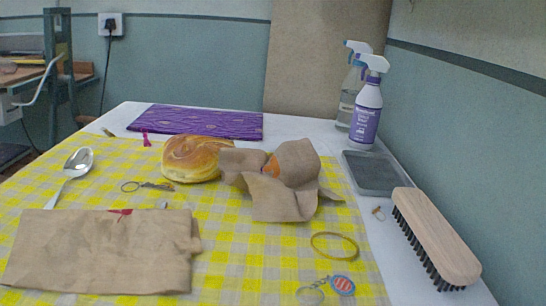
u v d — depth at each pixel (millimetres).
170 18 1425
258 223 437
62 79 1196
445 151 516
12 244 327
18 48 1094
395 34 787
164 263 329
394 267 374
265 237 411
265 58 1494
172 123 752
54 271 294
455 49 499
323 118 954
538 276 275
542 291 264
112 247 337
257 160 537
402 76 730
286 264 367
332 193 519
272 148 687
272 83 917
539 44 304
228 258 367
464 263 322
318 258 381
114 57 1501
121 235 355
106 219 357
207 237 399
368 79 683
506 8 361
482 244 385
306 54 881
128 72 1531
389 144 783
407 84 699
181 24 1436
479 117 425
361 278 352
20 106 1054
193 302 301
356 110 709
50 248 309
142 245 352
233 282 333
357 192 540
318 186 546
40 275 284
